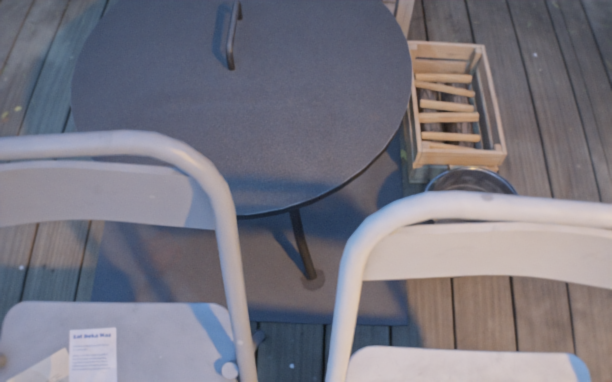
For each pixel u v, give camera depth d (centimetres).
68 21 162.5
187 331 72.1
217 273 123.3
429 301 120.8
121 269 123.4
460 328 117.8
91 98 91.0
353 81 90.4
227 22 95.1
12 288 121.1
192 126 85.6
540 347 115.3
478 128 141.8
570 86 150.7
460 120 135.5
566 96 148.8
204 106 87.1
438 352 70.9
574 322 117.8
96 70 93.5
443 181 112.9
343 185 85.7
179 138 84.8
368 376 69.5
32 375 68.4
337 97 88.5
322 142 85.8
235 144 84.2
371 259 53.0
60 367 69.2
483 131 136.4
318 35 94.4
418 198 44.9
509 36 159.5
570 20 164.2
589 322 117.7
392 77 93.3
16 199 56.2
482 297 121.1
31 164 51.2
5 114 145.1
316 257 125.2
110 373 69.1
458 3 165.7
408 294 121.7
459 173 113.8
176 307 73.7
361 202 131.8
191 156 48.4
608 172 136.9
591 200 132.9
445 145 130.3
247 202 82.6
